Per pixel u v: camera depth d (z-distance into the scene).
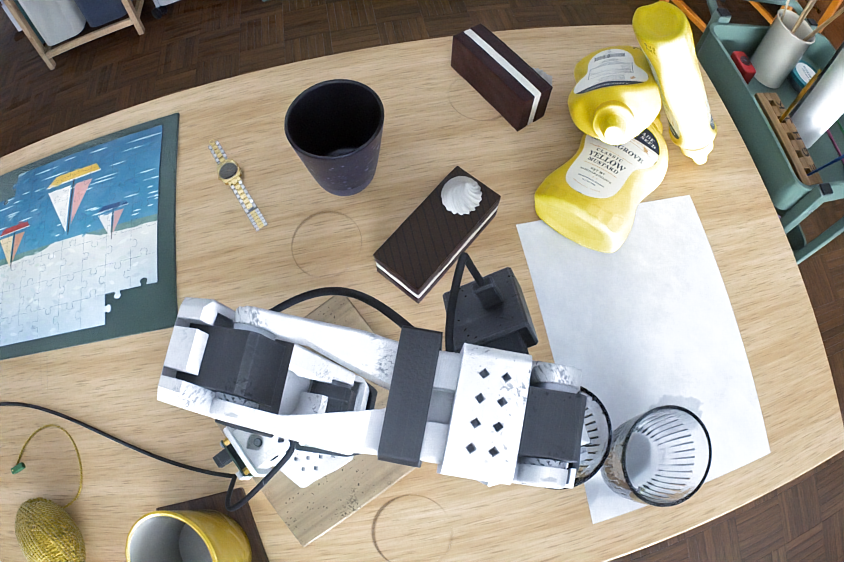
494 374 0.211
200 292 0.505
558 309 0.501
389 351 0.223
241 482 0.442
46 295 0.494
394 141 0.566
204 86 0.599
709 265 0.518
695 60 0.430
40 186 0.545
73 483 0.431
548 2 1.659
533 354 0.487
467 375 0.210
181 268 0.514
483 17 1.621
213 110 0.585
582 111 0.478
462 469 0.198
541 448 0.205
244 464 0.385
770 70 0.644
